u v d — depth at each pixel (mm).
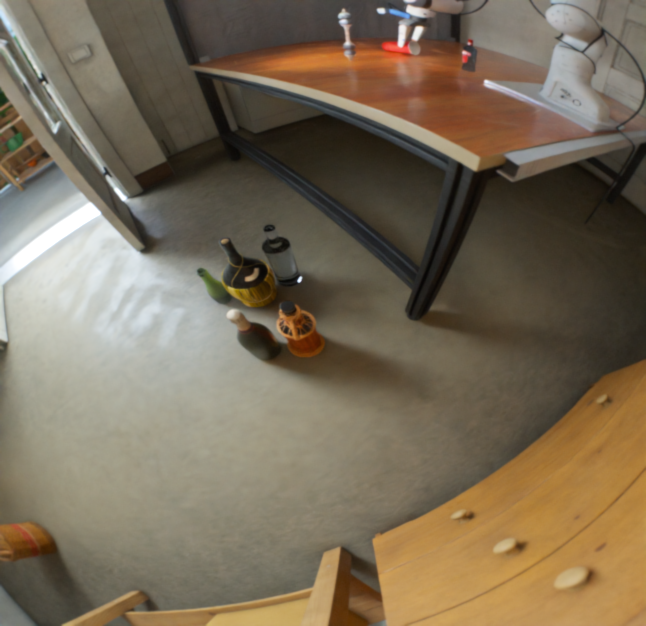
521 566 217
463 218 523
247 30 751
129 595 521
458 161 407
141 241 1244
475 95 475
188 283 1162
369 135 1521
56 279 1263
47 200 1637
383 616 415
